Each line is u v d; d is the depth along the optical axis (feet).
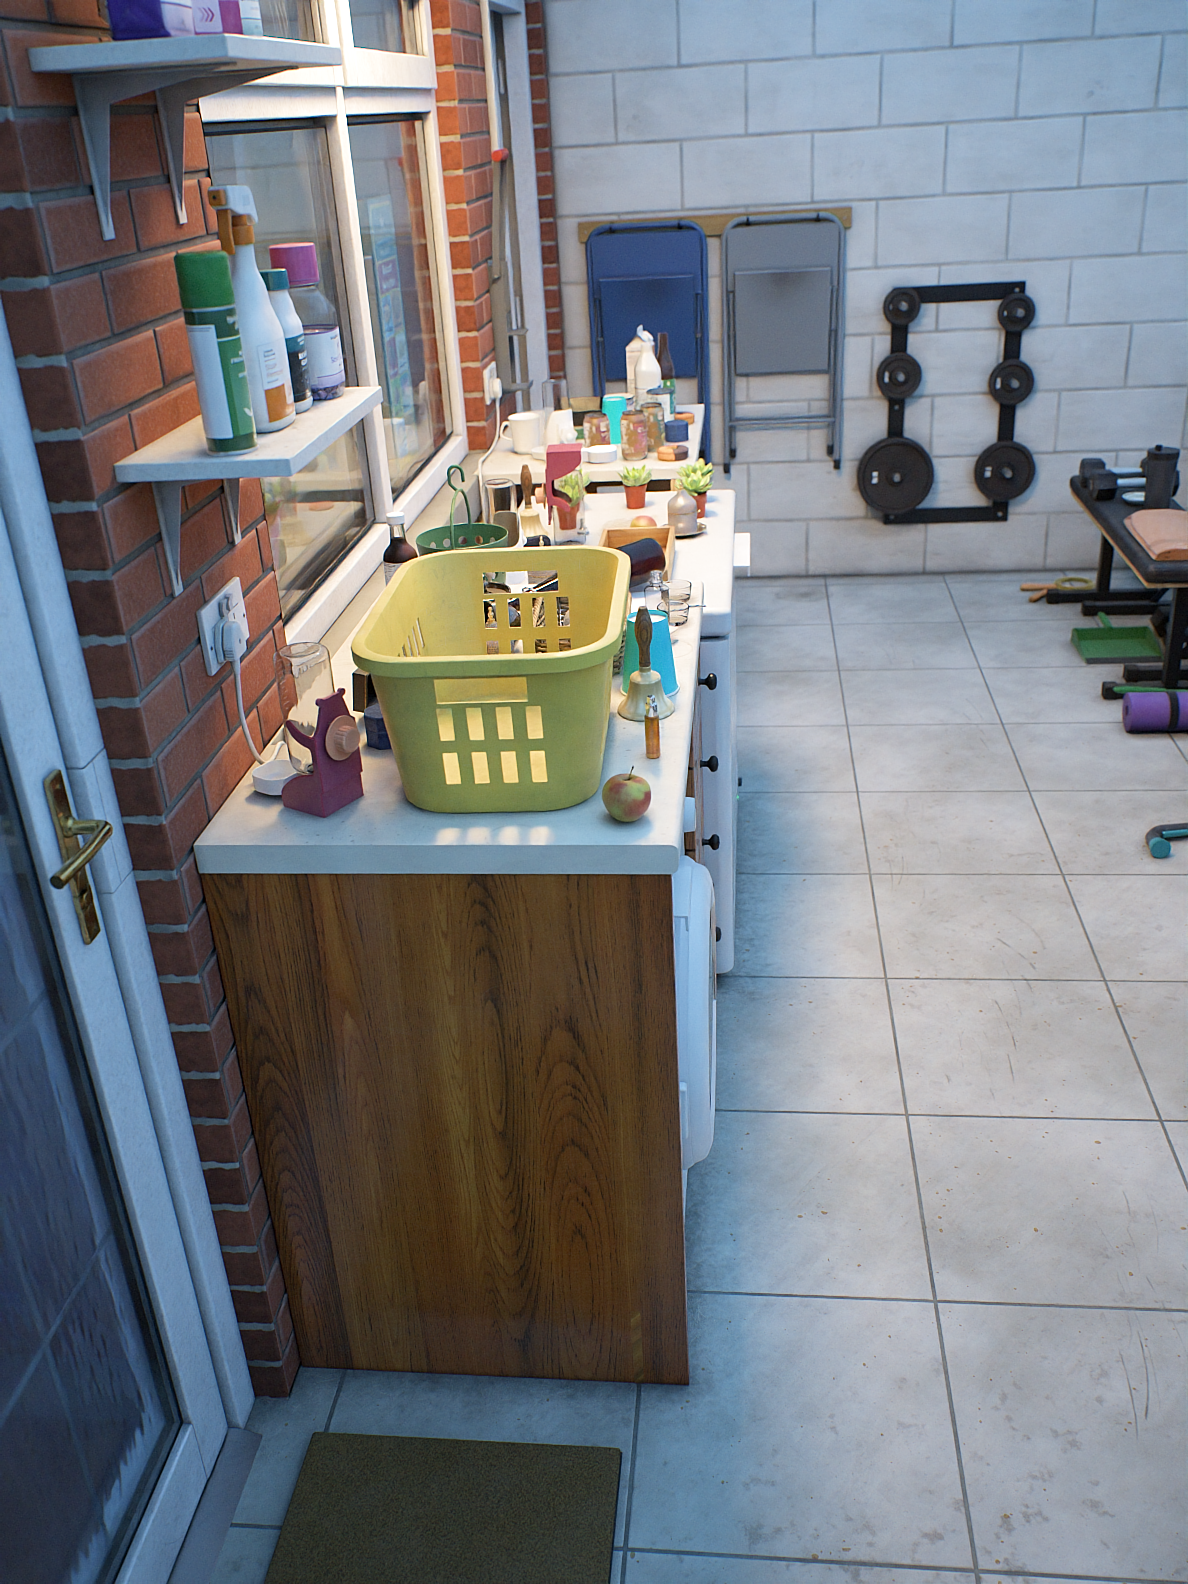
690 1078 6.371
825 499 17.507
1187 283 15.957
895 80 15.361
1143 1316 6.986
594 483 13.737
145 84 4.720
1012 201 15.774
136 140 5.202
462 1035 5.968
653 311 16.508
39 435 4.772
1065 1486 6.170
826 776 12.705
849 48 15.273
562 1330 6.694
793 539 17.778
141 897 5.588
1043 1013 9.295
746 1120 8.503
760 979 9.850
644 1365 6.740
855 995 9.608
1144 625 15.676
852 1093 8.672
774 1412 6.607
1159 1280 7.188
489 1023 5.924
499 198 11.810
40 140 4.498
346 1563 5.988
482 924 5.704
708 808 9.129
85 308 4.798
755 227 16.020
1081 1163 7.994
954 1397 6.622
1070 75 15.161
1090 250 15.912
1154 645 14.977
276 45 4.795
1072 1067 8.772
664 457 11.367
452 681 6.814
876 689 14.472
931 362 16.640
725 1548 6.002
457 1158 6.281
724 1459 6.395
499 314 12.266
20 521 4.707
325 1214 6.522
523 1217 6.396
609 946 5.685
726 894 9.426
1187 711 12.909
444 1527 6.113
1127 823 11.574
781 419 17.126
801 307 16.314
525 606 6.723
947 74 15.283
